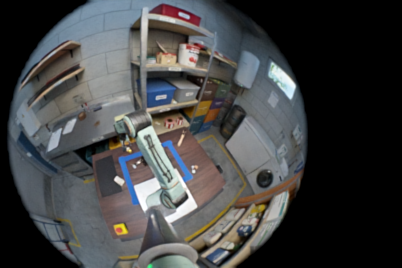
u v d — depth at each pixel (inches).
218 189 21.82
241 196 40.94
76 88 26.07
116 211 17.53
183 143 32.28
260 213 10.78
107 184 21.82
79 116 31.34
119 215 16.95
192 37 26.33
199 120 60.94
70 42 6.97
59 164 26.25
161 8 7.41
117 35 18.24
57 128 28.02
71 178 44.45
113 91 36.67
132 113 8.93
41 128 23.01
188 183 23.62
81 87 27.22
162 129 48.71
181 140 32.42
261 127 41.48
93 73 26.03
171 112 58.36
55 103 23.13
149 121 9.39
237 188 45.76
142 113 9.13
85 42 14.03
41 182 23.16
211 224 32.80
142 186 22.37
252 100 47.14
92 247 15.89
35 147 22.77
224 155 64.32
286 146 18.53
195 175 25.11
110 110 35.47
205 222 34.49
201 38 26.90
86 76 25.21
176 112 58.73
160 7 7.14
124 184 22.61
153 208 13.16
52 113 24.61
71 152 26.40
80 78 24.21
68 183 41.36
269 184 24.64
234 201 39.88
